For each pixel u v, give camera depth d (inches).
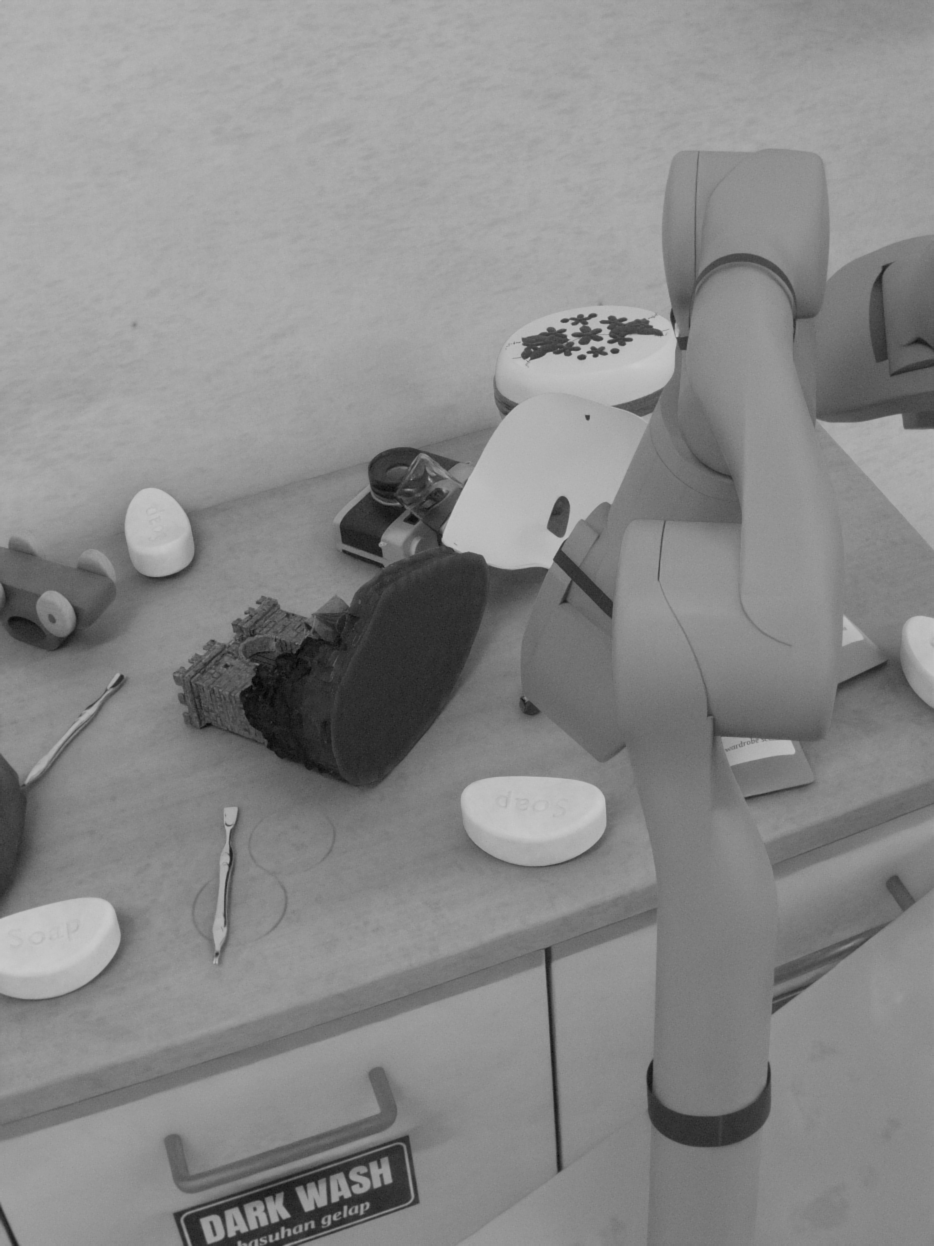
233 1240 42.37
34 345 49.13
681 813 21.58
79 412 50.80
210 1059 37.52
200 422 52.45
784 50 52.41
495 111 50.29
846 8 52.30
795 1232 33.95
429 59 48.68
